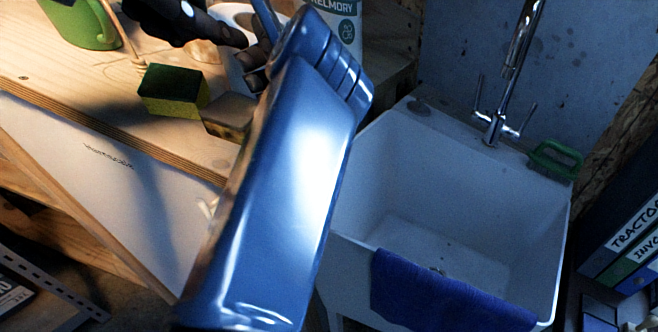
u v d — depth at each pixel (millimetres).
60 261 1108
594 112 811
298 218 231
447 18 746
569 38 709
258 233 206
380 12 764
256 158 212
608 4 649
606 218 748
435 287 505
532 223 877
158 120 447
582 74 755
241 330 190
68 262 1114
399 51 819
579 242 862
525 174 778
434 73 849
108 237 814
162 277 948
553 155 895
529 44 608
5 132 578
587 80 761
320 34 253
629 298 813
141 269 934
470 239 988
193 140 448
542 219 858
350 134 280
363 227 851
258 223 206
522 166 794
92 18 452
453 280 510
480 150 769
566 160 905
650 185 604
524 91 819
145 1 311
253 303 201
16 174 741
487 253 1014
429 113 774
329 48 260
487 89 842
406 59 812
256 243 204
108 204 671
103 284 1113
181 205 586
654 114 779
